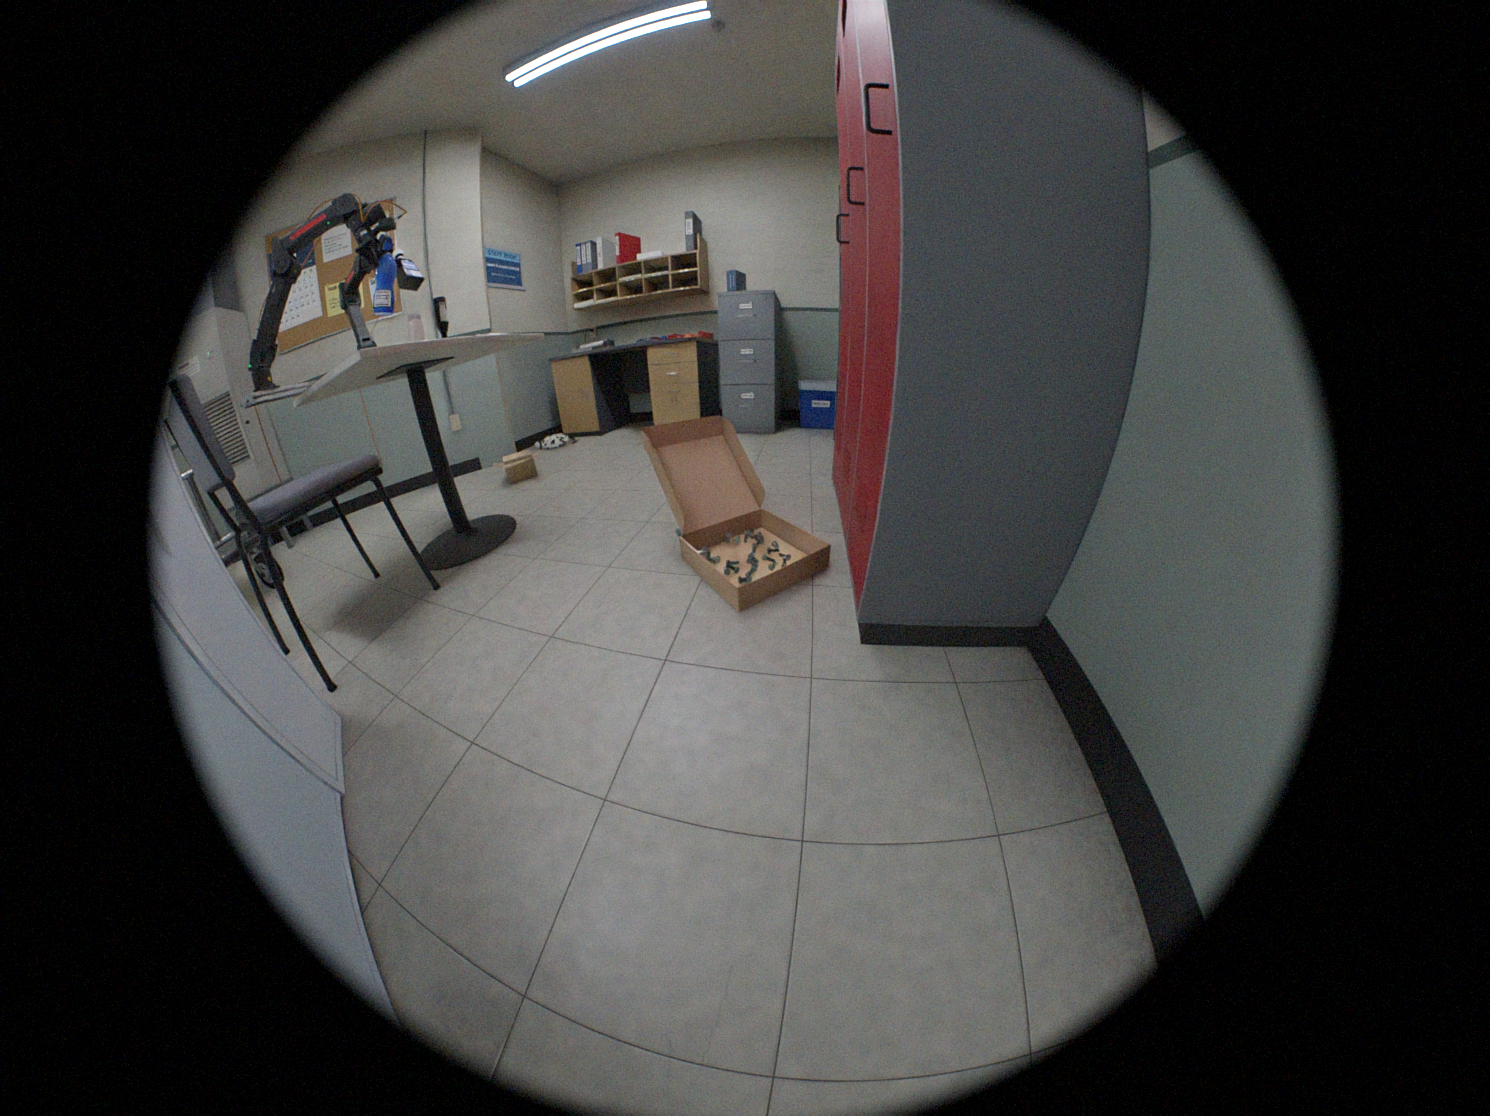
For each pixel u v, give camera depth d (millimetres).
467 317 1662
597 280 2399
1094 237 251
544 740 494
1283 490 110
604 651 694
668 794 433
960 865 300
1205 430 213
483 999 134
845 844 358
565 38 577
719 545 1080
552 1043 114
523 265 2081
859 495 737
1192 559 244
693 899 300
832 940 247
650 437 1036
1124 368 330
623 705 576
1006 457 456
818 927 264
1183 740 203
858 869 324
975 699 540
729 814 408
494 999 139
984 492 492
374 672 552
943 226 316
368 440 1534
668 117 1443
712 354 2681
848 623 758
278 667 285
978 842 321
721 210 2172
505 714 529
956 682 582
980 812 359
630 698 590
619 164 1978
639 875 323
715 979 211
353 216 371
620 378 2929
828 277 2349
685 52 848
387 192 910
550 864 316
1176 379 247
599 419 2688
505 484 1765
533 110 1055
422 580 909
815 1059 122
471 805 364
